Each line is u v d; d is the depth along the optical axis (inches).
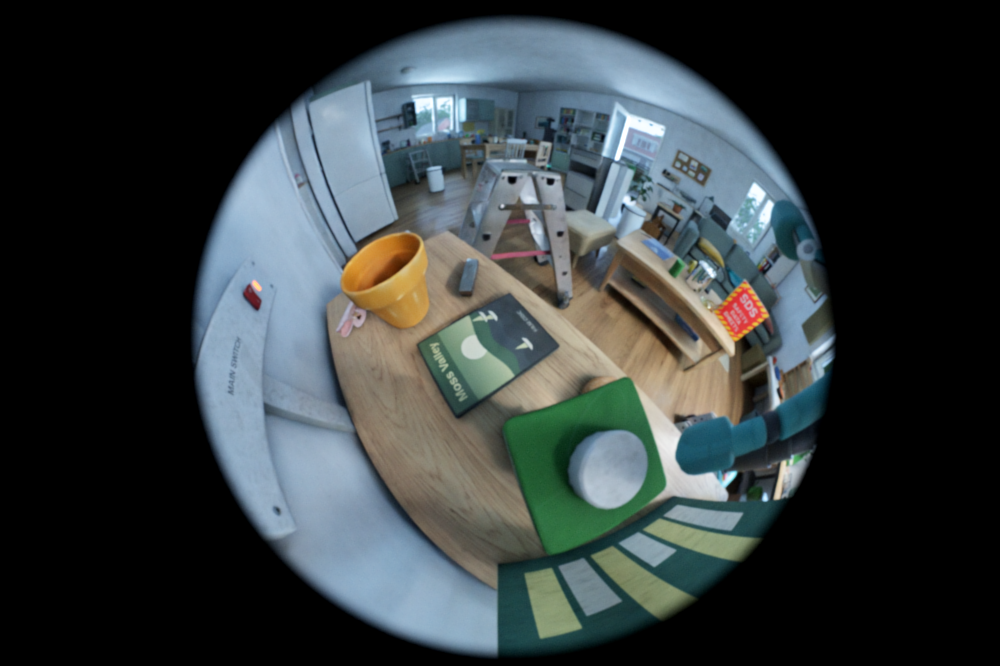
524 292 13.99
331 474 4.25
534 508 2.04
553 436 2.66
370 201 50.40
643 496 2.01
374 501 5.40
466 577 4.26
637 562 2.61
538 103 97.41
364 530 3.25
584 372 11.01
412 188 101.29
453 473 7.66
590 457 2.07
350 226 51.08
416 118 72.13
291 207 7.67
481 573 4.37
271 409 2.70
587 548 5.06
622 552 3.74
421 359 10.73
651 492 2.03
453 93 68.04
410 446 8.09
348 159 29.10
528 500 2.13
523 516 6.66
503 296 12.92
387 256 10.26
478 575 4.26
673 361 39.40
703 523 2.39
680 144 51.94
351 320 11.59
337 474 4.61
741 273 42.41
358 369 9.88
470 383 9.71
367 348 10.72
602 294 49.02
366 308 7.83
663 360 39.39
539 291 47.39
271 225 4.37
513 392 10.18
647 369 37.87
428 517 6.10
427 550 4.87
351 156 29.04
